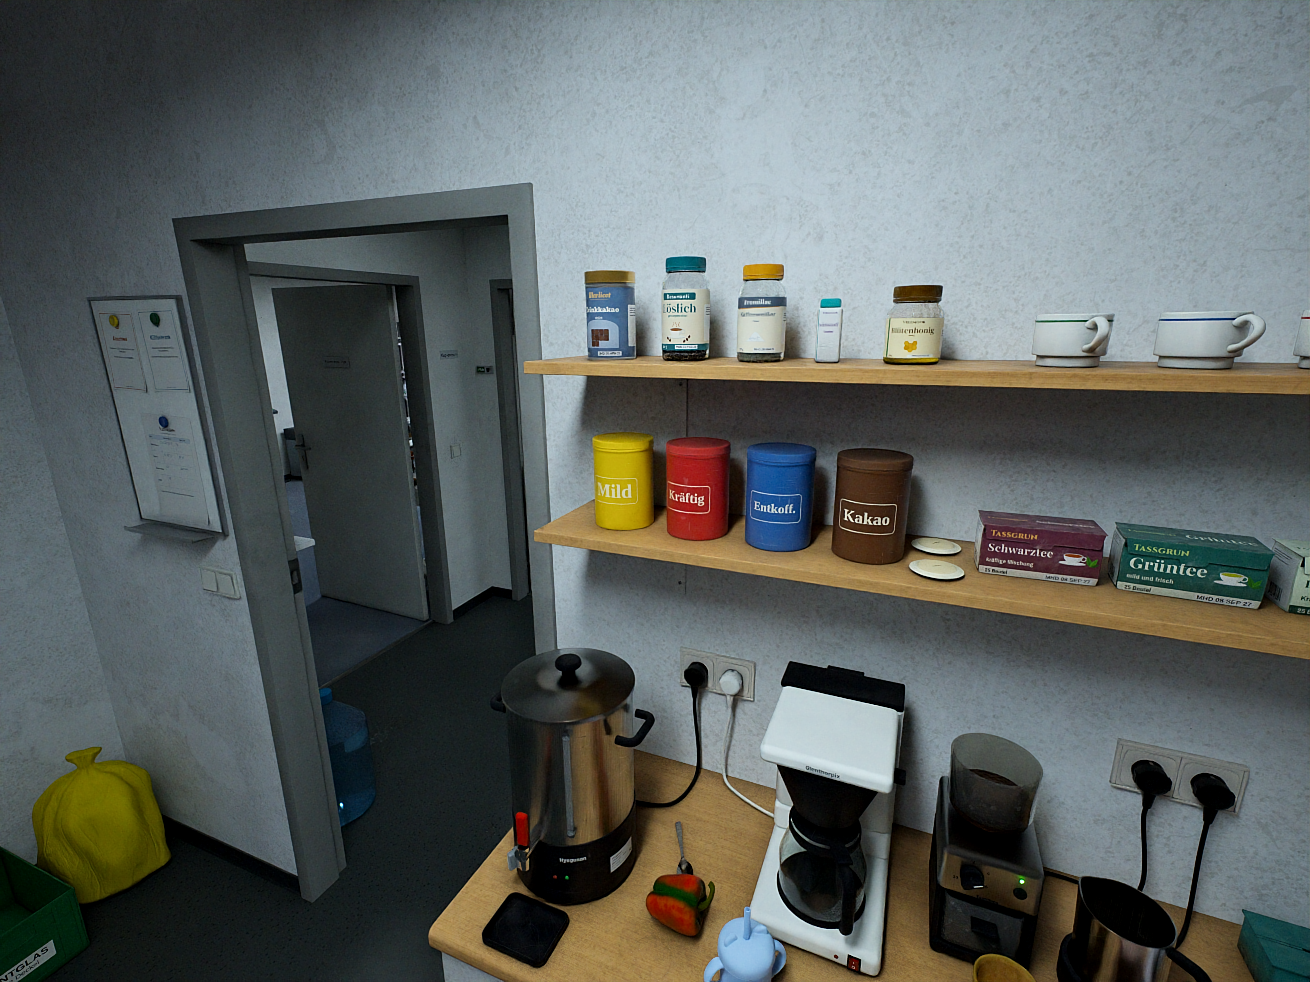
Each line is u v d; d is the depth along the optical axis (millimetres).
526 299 1184
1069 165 829
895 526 882
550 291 1174
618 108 1042
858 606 1086
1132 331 845
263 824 2051
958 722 1066
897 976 892
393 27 1170
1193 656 909
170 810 2279
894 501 870
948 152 877
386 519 3809
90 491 1973
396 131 1221
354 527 3953
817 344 882
